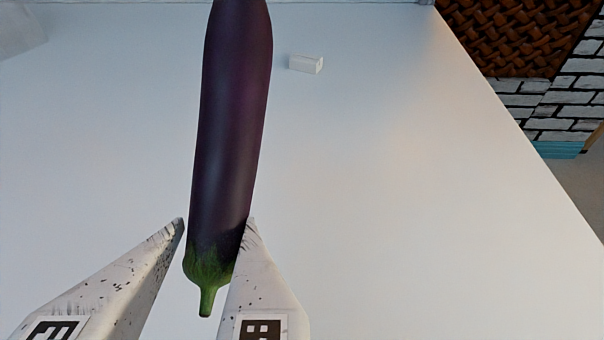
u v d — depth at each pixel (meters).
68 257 0.348
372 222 0.375
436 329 0.293
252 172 0.184
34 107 0.548
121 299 0.117
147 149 0.469
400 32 0.741
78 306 0.111
